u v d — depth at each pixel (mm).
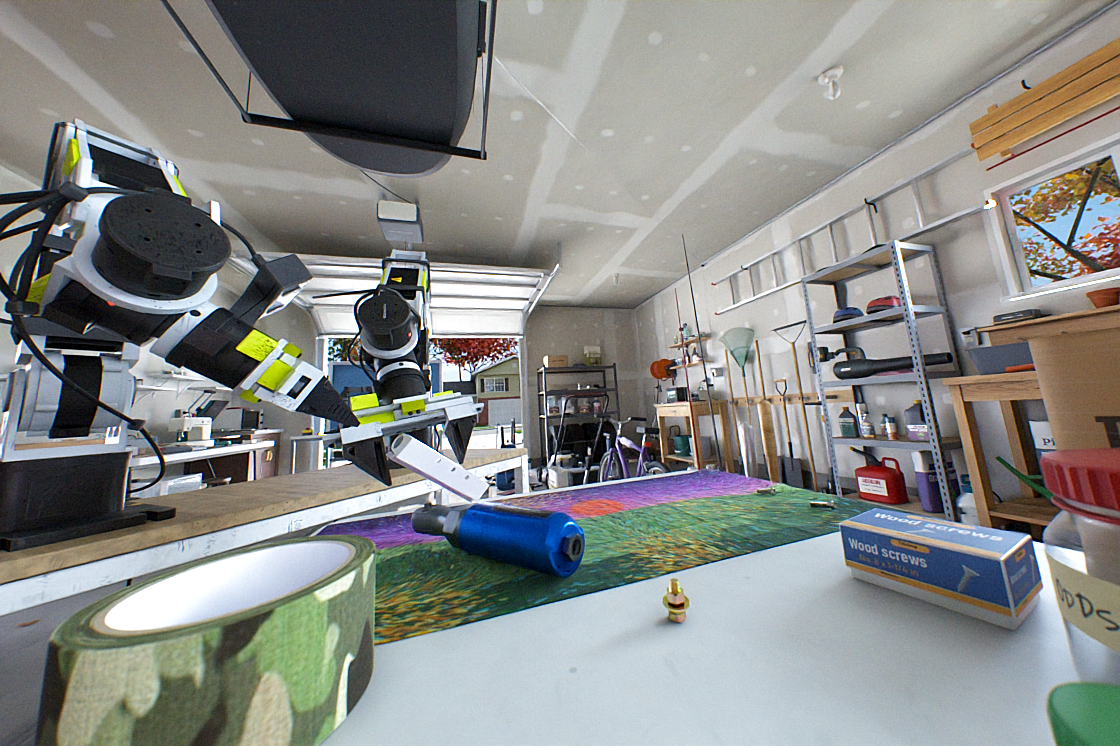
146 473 3305
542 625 216
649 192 3044
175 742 119
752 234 3933
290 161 2414
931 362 2198
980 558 193
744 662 175
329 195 2798
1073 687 84
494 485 4452
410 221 2766
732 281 4232
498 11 1600
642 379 6364
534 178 2760
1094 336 196
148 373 3340
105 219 229
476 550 310
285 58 1171
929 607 208
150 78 1793
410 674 182
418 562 322
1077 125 1861
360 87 1290
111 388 400
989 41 1897
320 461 4779
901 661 169
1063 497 145
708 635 197
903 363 2325
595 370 6160
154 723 118
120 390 406
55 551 305
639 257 4373
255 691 131
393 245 3661
